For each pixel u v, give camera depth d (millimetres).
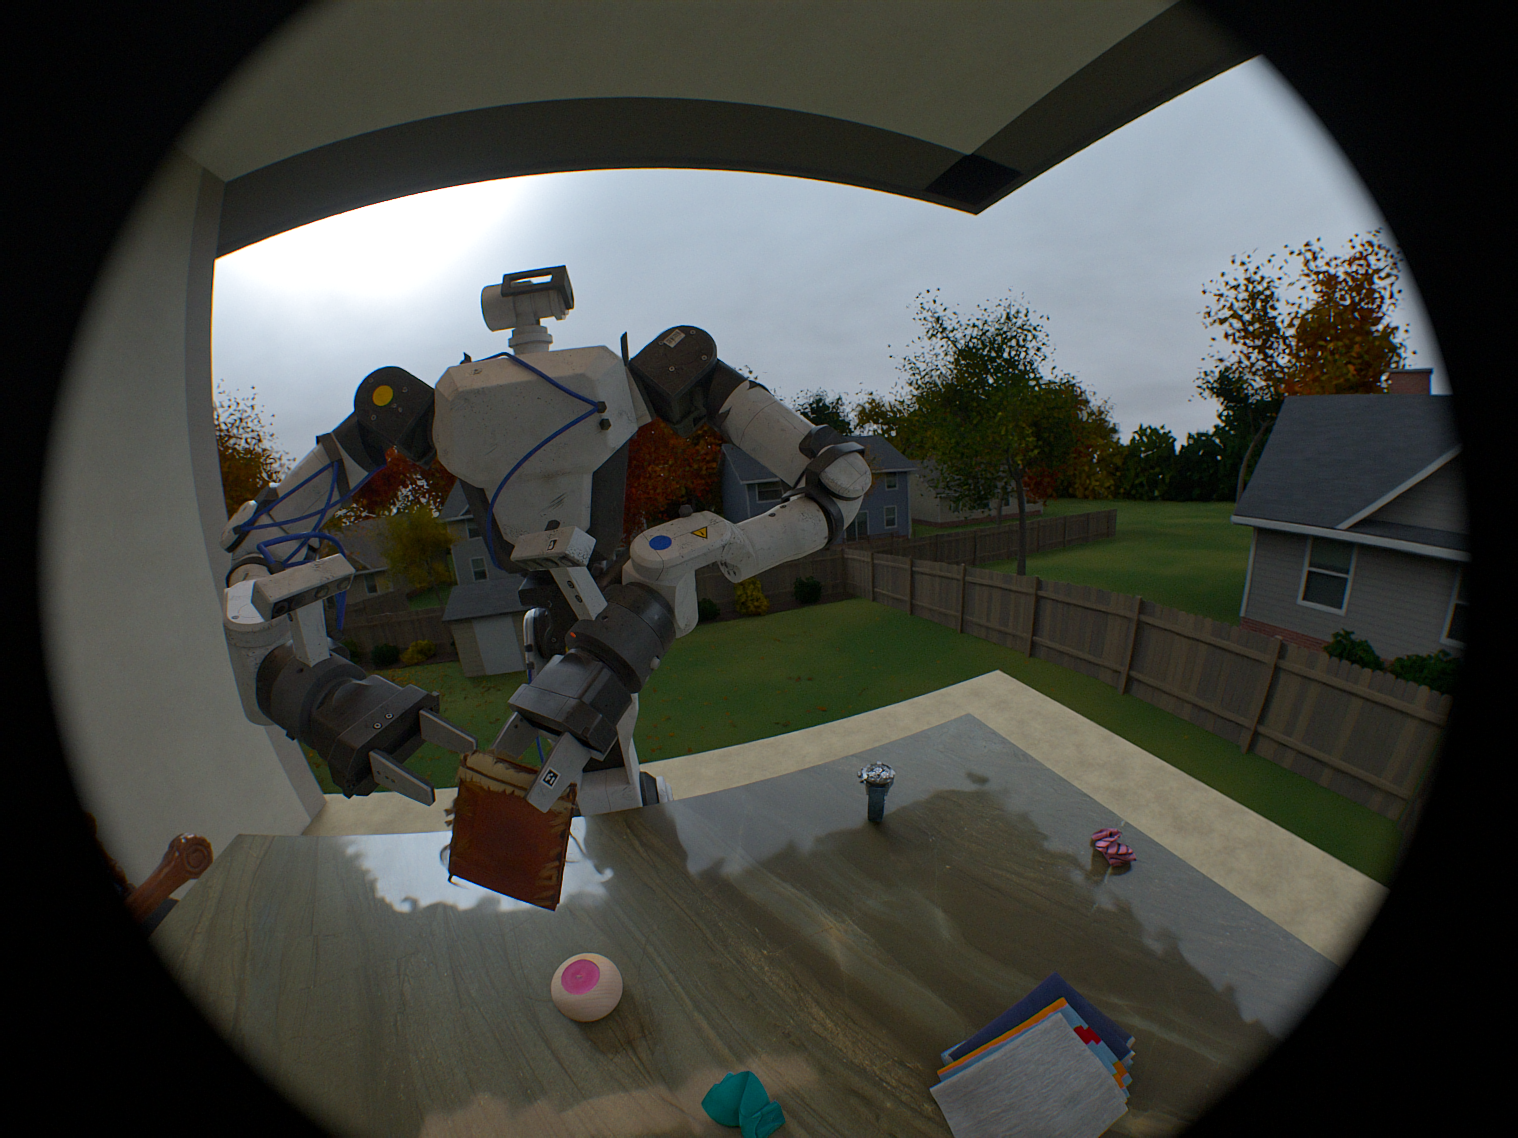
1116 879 345
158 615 702
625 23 808
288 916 302
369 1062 181
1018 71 960
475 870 272
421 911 372
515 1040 246
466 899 404
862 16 825
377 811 1327
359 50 570
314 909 327
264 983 207
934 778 596
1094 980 247
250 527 356
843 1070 229
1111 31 649
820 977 323
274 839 417
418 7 524
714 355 558
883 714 1964
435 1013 253
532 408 475
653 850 510
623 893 439
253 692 255
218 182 696
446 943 337
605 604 385
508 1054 231
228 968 200
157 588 708
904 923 371
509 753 331
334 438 437
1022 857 419
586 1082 218
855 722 1930
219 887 295
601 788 622
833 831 524
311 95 628
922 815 526
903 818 527
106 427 507
